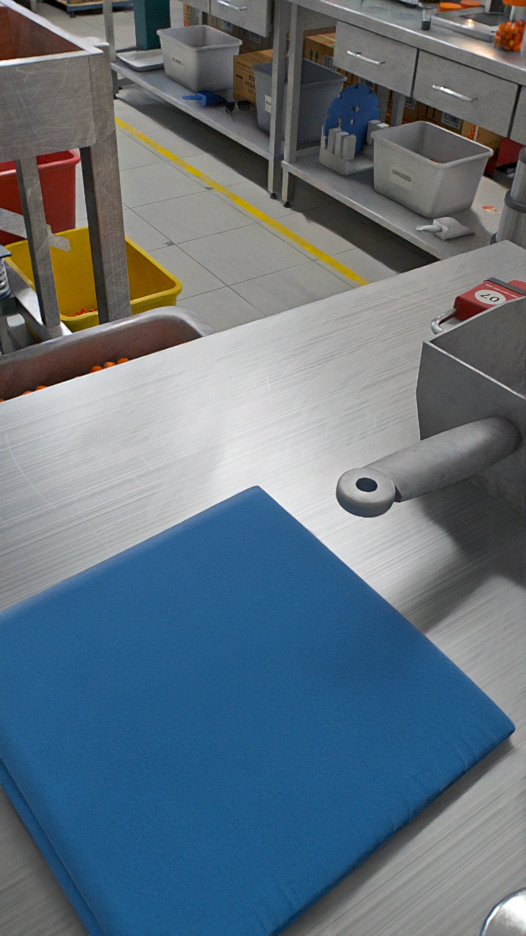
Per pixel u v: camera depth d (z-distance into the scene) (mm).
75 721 326
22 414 492
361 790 309
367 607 375
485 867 298
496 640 376
